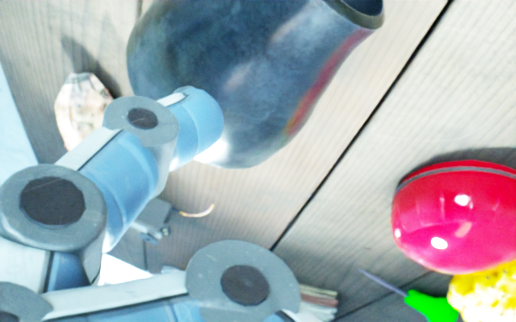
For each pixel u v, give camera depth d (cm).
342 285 48.6
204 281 5.5
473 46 22.4
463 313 33.1
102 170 7.7
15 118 194.9
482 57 22.7
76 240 6.0
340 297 52.0
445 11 21.7
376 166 30.5
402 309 51.5
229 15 15.6
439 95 25.0
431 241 26.8
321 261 44.4
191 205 41.9
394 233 29.4
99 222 6.6
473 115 25.5
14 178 6.4
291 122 17.7
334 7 15.0
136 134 9.2
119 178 7.9
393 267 42.1
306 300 49.5
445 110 25.7
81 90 28.7
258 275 6.0
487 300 30.9
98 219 6.6
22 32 30.1
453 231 25.9
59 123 27.3
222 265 5.9
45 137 41.1
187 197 40.8
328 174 33.3
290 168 32.9
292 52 15.8
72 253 5.9
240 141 16.6
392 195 32.7
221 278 5.7
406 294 44.3
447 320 43.2
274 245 45.3
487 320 30.7
